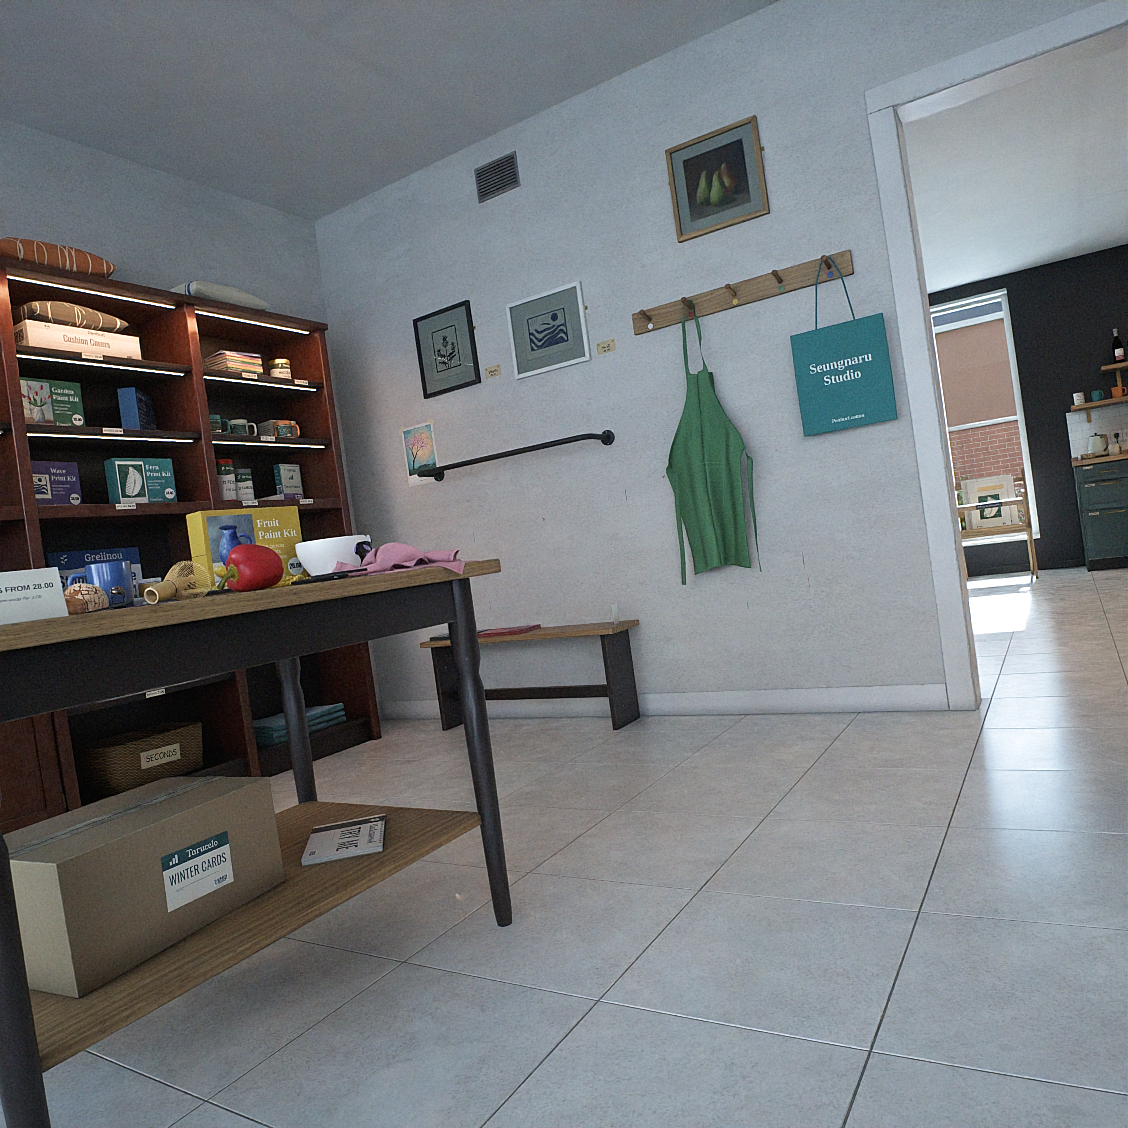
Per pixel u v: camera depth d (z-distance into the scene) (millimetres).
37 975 1131
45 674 998
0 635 908
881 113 2868
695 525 3320
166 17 2662
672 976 1411
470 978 1500
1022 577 6988
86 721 3073
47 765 2638
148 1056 1367
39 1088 928
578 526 3680
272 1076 1268
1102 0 2514
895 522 2982
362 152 3731
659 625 3513
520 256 3721
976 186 5138
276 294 4111
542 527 3781
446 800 2693
